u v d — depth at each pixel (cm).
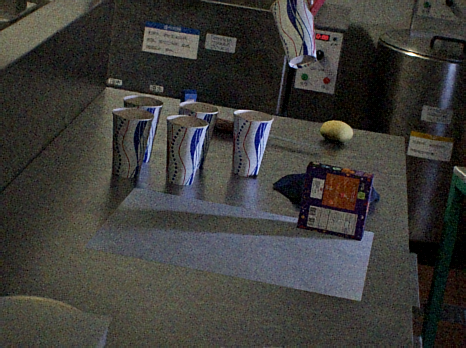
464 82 469.9
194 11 471.0
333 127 325.4
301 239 253.2
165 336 200.9
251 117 291.4
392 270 243.8
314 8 269.2
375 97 488.3
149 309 210.0
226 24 470.9
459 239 492.4
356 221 256.4
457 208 323.0
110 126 312.0
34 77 266.6
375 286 234.5
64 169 274.5
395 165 314.9
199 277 226.5
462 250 514.7
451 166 479.4
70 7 309.1
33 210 247.3
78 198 257.8
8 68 244.9
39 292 210.3
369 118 492.6
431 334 332.8
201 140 273.7
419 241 487.7
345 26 471.1
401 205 284.2
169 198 265.8
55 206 251.3
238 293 222.0
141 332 201.0
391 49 478.5
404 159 321.4
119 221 248.2
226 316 211.8
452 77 469.0
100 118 317.7
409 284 238.0
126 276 222.1
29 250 227.3
